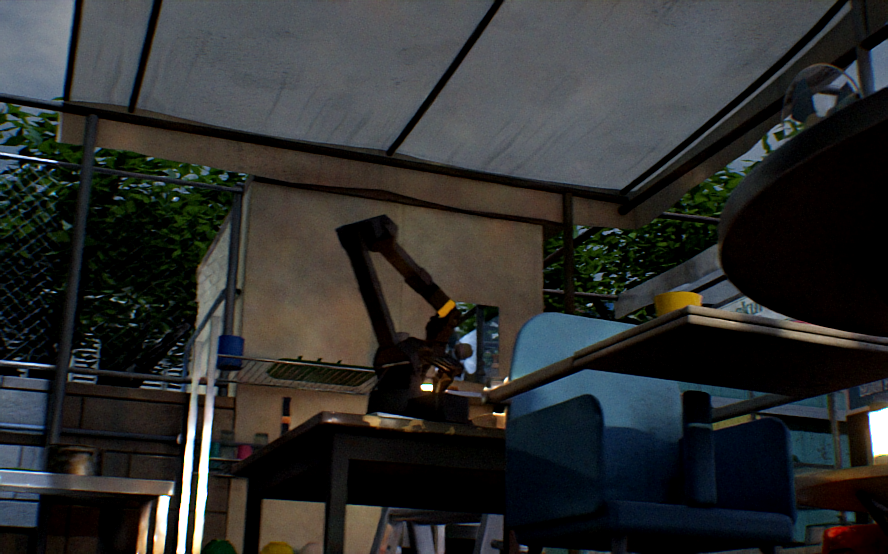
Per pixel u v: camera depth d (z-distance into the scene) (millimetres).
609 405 1921
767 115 4499
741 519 1633
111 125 4803
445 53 4428
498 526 3384
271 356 4816
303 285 4955
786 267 1141
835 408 5608
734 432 1828
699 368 1581
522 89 4650
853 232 1042
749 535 1633
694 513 1604
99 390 4536
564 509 1637
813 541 5690
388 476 2604
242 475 2645
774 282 1188
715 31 4275
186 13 4170
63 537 4338
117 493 4106
